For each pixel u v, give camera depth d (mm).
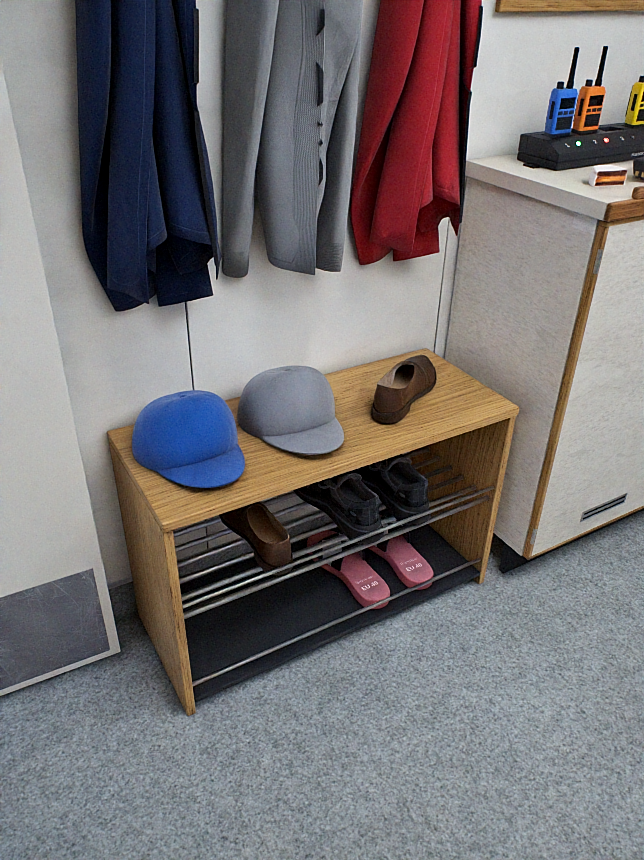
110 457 1378
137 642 1536
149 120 979
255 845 1182
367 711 1400
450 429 1359
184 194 1060
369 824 1214
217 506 1155
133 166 1004
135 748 1327
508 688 1449
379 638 1554
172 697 1421
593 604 1647
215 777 1281
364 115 1259
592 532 1855
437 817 1226
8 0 956
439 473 1648
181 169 1044
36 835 1191
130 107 973
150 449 1212
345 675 1471
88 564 1348
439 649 1531
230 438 1249
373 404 1383
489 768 1303
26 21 977
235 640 1491
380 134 1240
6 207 983
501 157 1482
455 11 1170
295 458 1270
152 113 977
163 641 1399
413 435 1338
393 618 1603
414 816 1226
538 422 1484
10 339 1074
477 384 1509
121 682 1450
